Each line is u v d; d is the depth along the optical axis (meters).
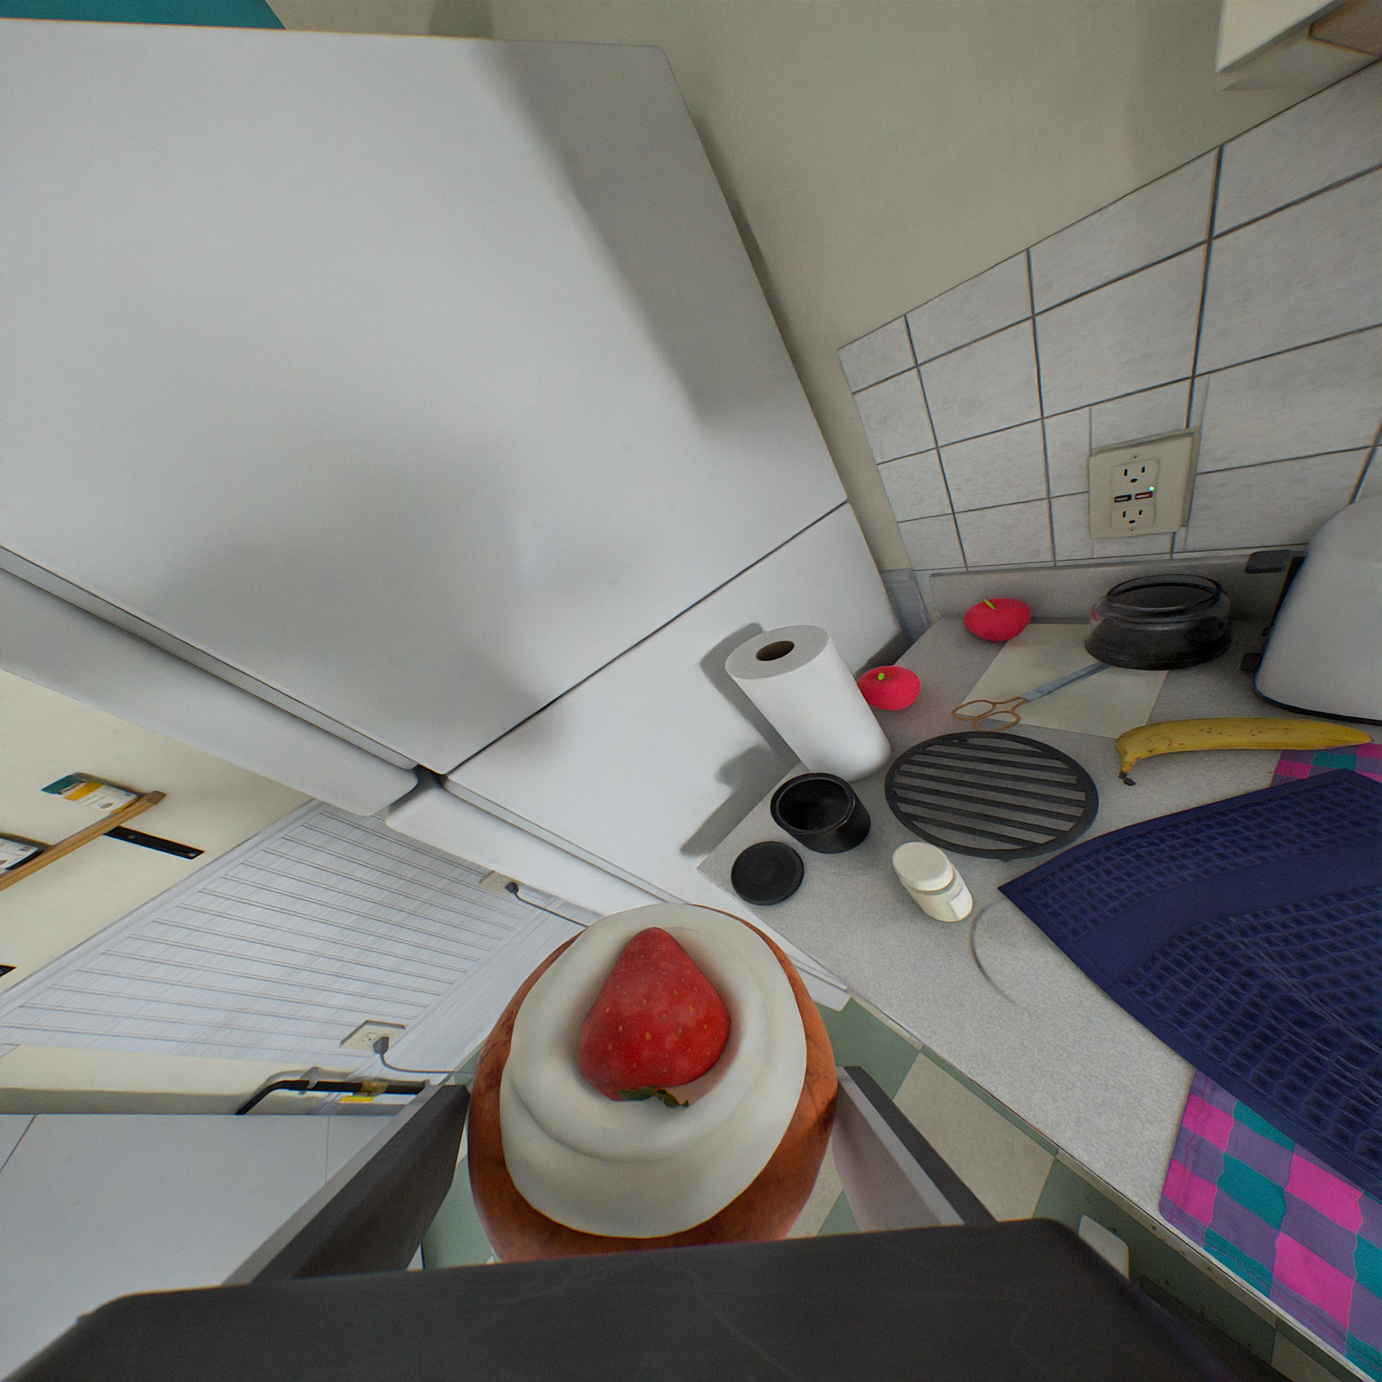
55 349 0.220
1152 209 0.316
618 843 0.499
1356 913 0.271
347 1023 1.084
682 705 0.513
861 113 0.358
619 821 0.493
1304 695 0.364
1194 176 0.297
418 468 0.318
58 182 0.211
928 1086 0.847
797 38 0.345
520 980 1.342
